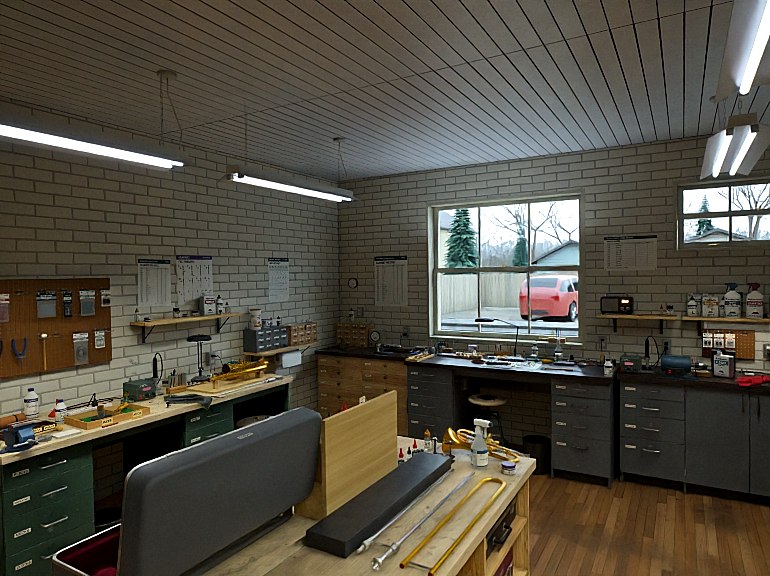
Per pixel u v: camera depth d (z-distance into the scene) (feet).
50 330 10.692
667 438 12.829
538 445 13.937
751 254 13.281
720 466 12.281
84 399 11.407
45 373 10.709
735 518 11.432
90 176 11.538
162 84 9.541
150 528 3.856
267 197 16.447
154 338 12.924
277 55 8.355
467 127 12.676
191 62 8.578
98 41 7.776
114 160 8.485
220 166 14.767
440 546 5.176
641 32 7.745
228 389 12.373
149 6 6.783
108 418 9.628
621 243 14.814
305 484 5.542
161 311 13.098
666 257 14.265
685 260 14.031
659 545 10.357
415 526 5.443
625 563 9.741
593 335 15.272
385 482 6.381
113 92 9.914
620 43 8.110
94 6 6.770
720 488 12.488
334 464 5.699
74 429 9.235
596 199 15.125
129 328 12.335
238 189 15.369
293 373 17.538
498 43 8.036
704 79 9.704
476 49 8.252
